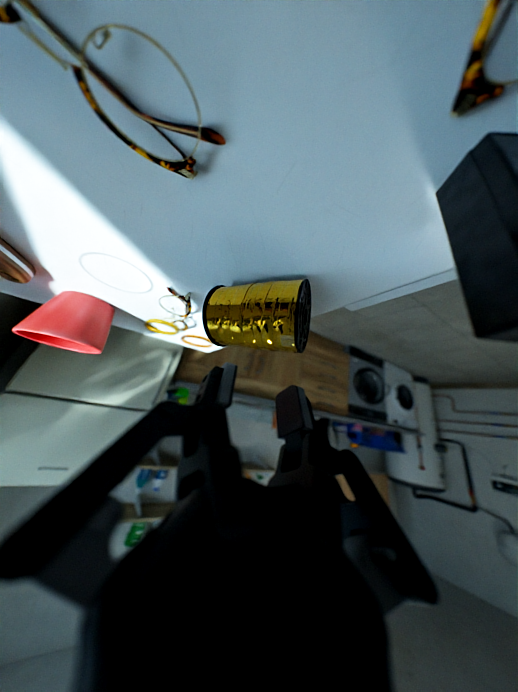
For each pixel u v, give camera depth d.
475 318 0.081
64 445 0.823
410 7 0.073
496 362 2.011
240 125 0.110
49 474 0.781
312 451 0.102
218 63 0.091
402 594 0.076
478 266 0.085
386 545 0.083
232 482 0.070
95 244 0.217
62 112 0.116
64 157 0.139
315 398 1.668
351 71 0.088
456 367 2.291
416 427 2.339
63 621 1.117
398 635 1.478
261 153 0.120
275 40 0.084
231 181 0.137
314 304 0.259
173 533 0.059
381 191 0.129
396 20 0.076
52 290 0.340
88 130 0.122
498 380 2.469
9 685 0.930
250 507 0.072
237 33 0.083
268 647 0.050
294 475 0.096
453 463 2.525
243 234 0.175
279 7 0.077
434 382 2.950
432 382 2.966
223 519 0.061
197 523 0.063
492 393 2.531
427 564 2.339
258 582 0.052
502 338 0.076
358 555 0.083
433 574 2.254
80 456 0.838
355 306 0.275
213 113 0.107
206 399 0.104
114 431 0.915
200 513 0.065
